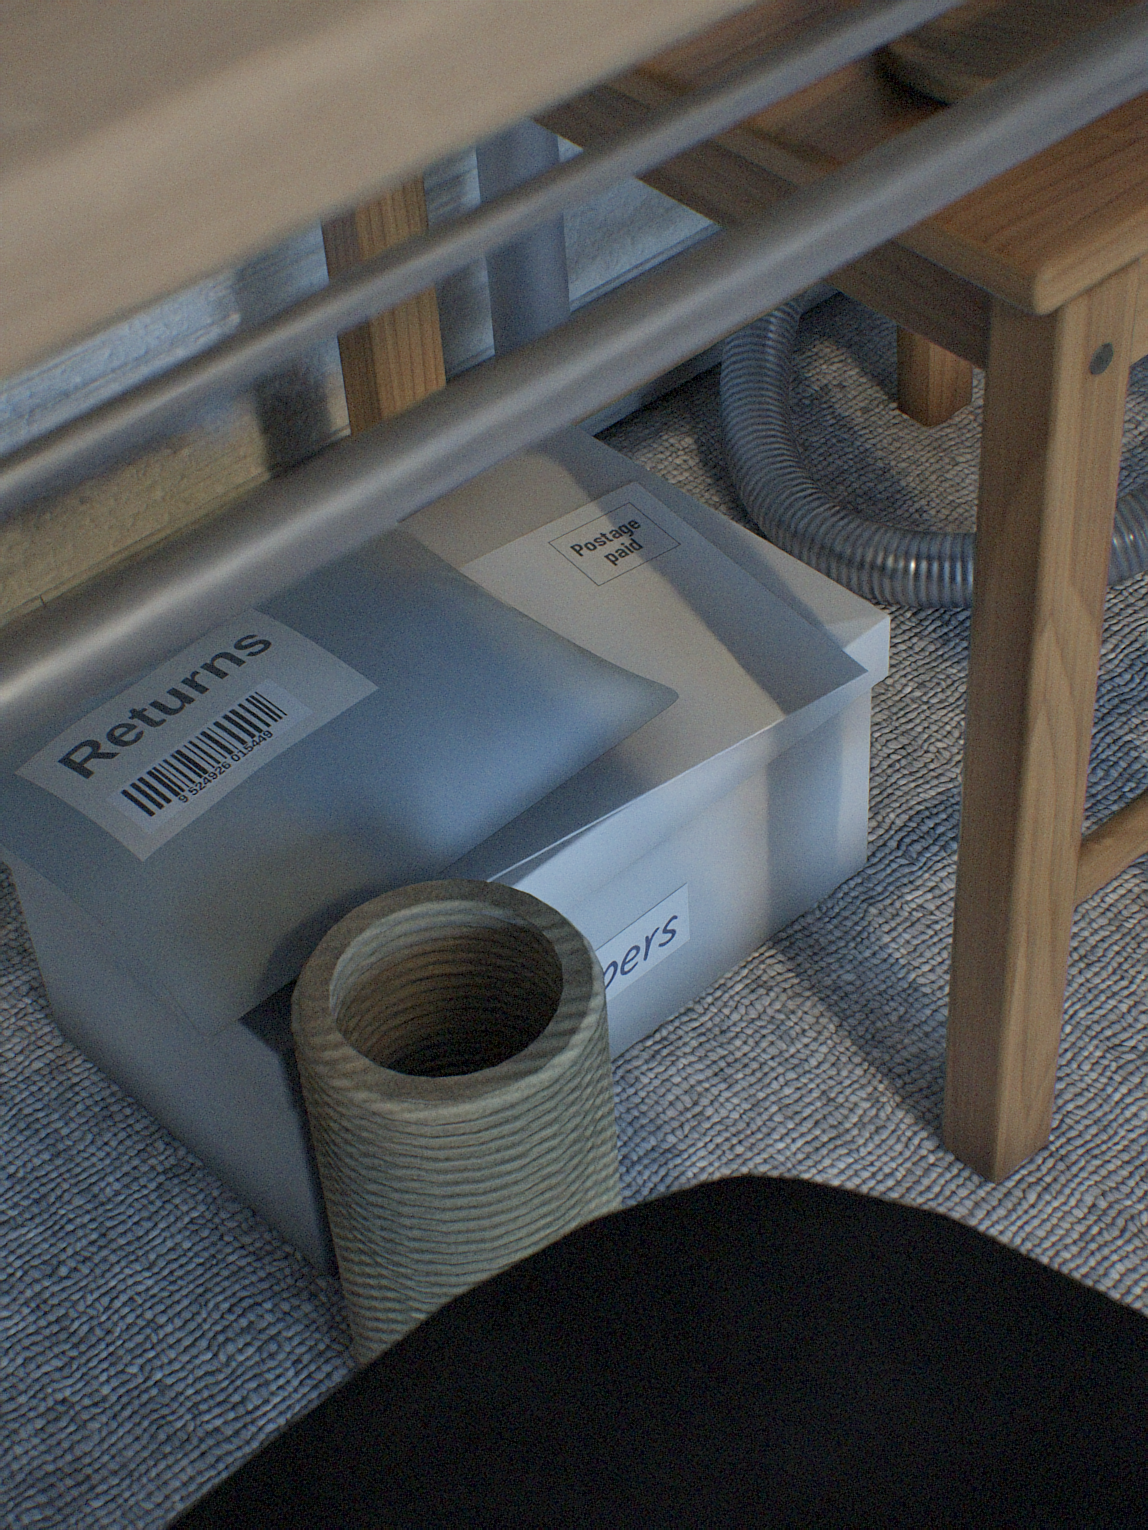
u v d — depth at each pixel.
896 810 1.253
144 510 1.294
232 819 0.996
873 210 0.473
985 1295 0.520
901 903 1.211
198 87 0.297
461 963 0.965
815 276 0.471
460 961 0.965
